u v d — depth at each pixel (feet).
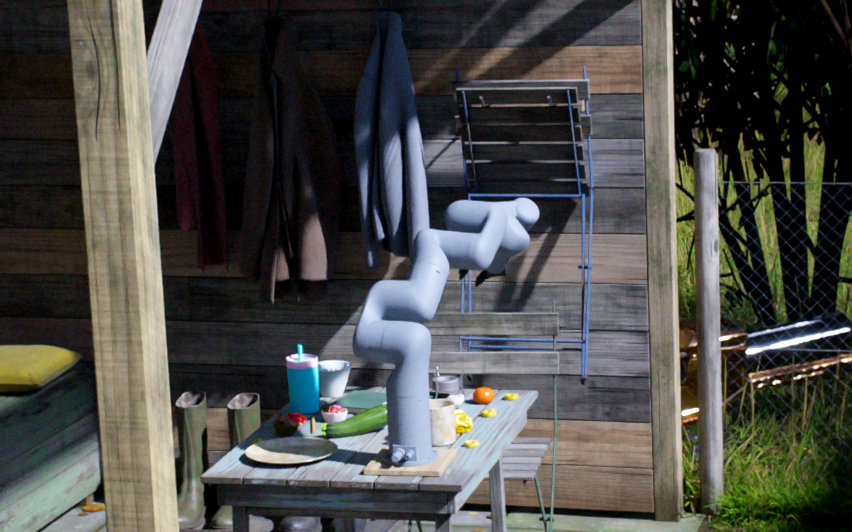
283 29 21.675
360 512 16.274
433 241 16.505
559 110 21.161
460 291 22.226
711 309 21.819
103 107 9.503
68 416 22.951
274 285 22.339
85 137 9.556
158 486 9.846
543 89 21.090
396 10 21.838
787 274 27.159
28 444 22.114
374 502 16.116
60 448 22.789
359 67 22.062
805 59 25.041
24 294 23.649
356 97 21.636
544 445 19.583
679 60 26.222
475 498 22.634
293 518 22.130
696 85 26.272
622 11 21.197
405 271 22.362
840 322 24.565
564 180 21.691
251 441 17.026
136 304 9.646
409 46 21.874
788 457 23.089
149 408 9.742
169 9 10.191
